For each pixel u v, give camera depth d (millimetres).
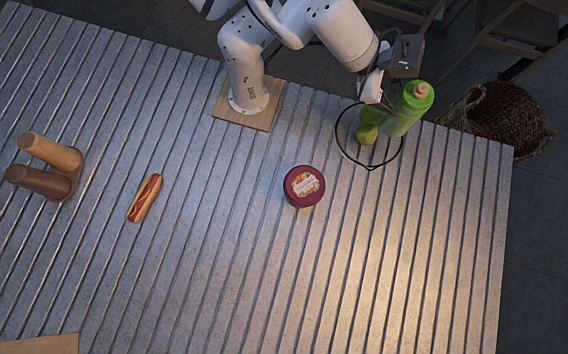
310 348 811
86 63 961
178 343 791
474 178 964
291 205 900
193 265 840
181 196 883
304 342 814
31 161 883
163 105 946
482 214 937
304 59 1983
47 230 833
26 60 948
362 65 542
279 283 845
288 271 854
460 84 2025
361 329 832
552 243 1806
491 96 1699
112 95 942
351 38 495
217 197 890
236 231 870
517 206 1846
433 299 865
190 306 814
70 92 934
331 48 519
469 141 995
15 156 880
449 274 886
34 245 822
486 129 1897
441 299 867
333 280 858
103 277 826
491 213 940
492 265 901
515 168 1907
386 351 823
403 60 519
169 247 847
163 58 996
